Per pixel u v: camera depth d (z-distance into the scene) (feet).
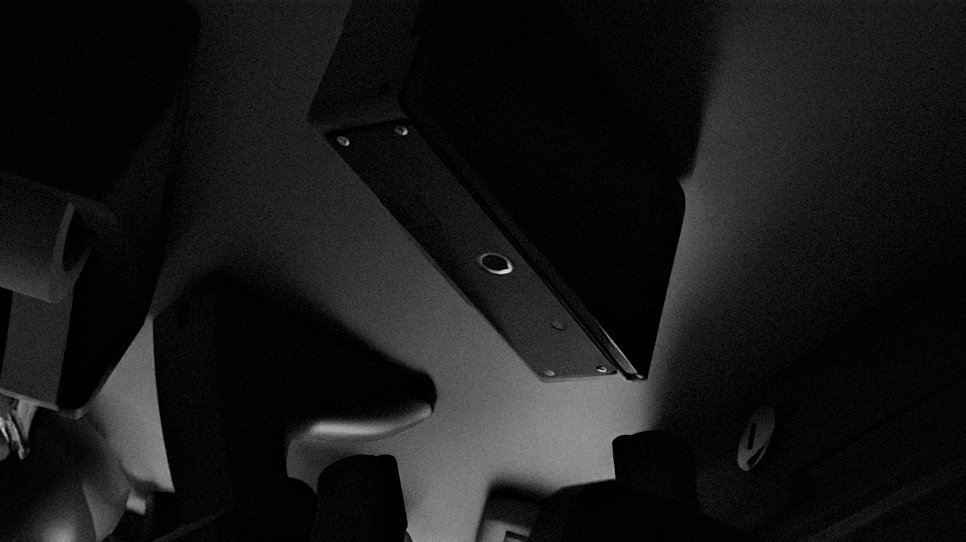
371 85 1.063
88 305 1.586
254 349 1.723
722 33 1.191
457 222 1.136
